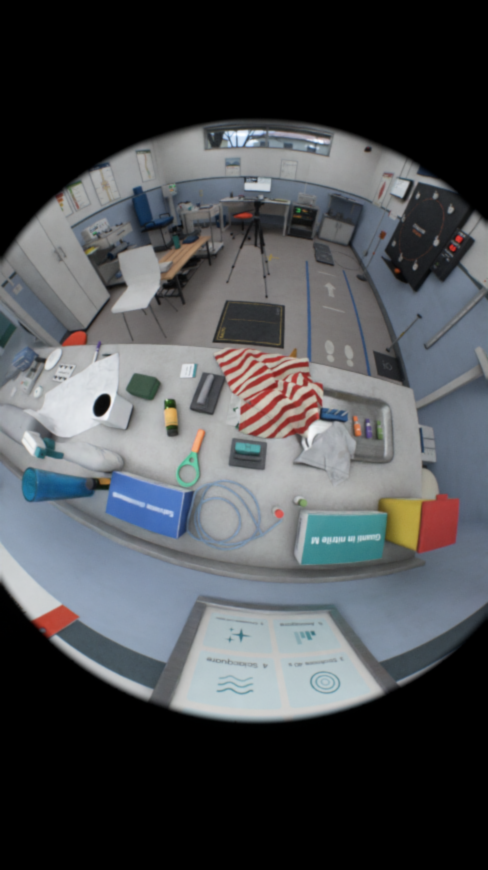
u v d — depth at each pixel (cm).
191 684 5.9
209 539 38.6
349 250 278.5
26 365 49.6
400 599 20.3
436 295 104.0
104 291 172.3
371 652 9.9
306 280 212.2
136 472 42.5
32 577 8.8
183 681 6.1
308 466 45.5
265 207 242.1
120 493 34.2
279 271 216.7
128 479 35.4
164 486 36.0
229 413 48.9
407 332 154.2
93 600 12.5
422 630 10.4
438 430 111.4
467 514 67.7
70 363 52.9
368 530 34.6
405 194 83.6
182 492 35.6
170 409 45.2
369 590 26.3
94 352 54.6
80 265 116.6
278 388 49.9
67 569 15.2
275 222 283.2
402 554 37.4
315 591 28.3
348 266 244.3
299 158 131.2
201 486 42.2
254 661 10.4
